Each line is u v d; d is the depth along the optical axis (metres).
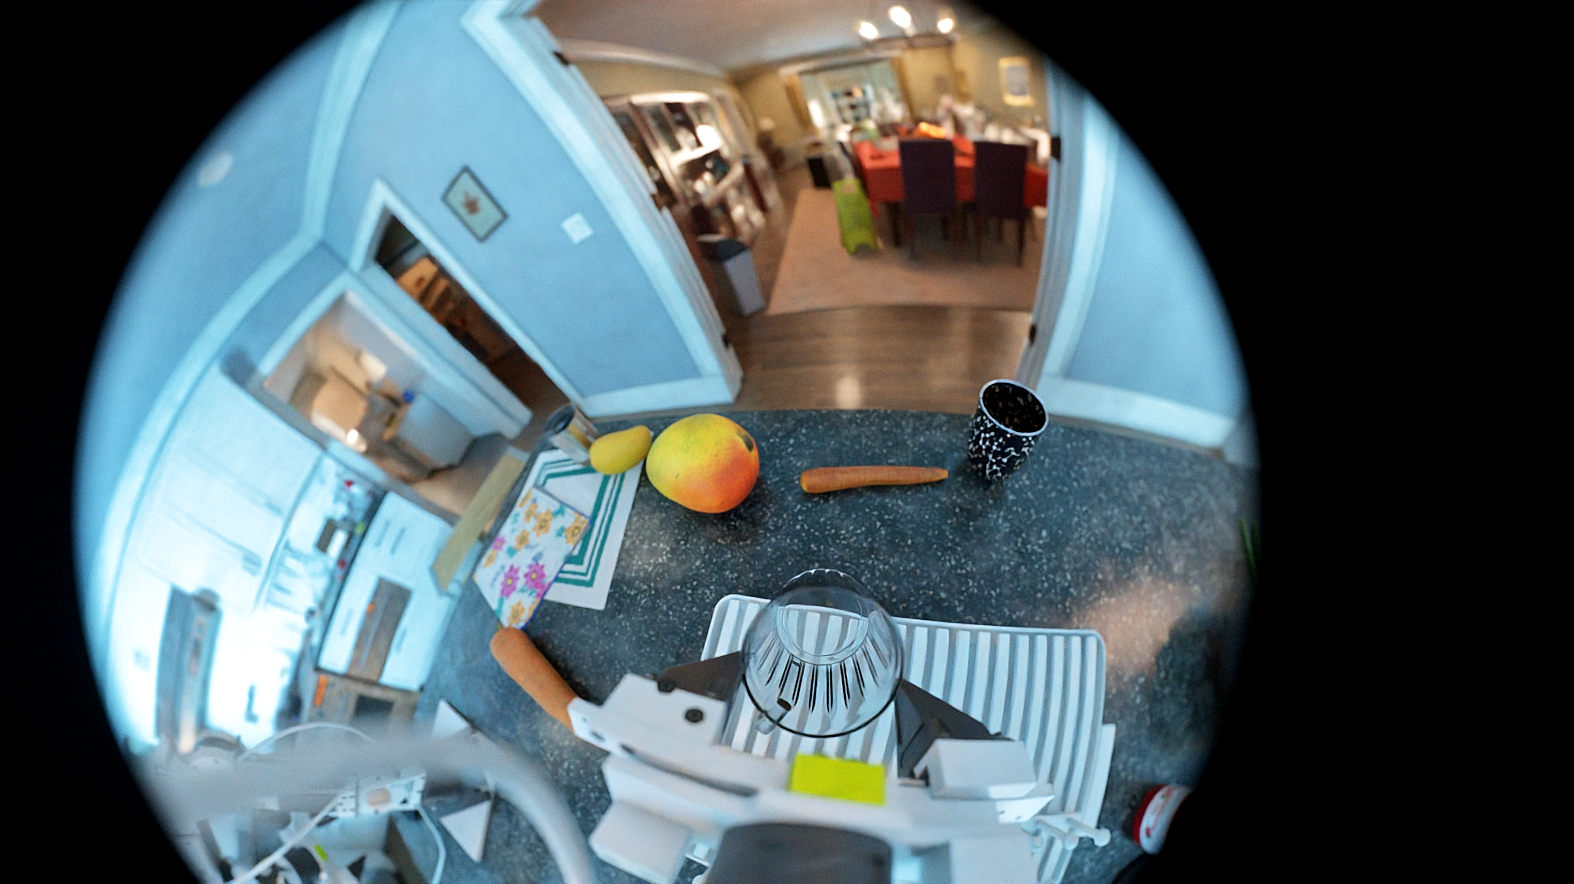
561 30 0.674
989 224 1.500
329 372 3.427
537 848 0.284
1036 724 0.130
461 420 3.496
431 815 0.349
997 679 0.168
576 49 0.963
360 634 1.518
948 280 1.471
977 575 0.235
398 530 1.749
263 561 1.116
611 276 1.309
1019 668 0.160
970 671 0.198
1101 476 0.177
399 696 1.675
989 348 1.154
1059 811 0.083
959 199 1.150
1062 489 0.207
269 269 0.856
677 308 1.370
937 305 1.439
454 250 1.281
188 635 0.546
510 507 0.672
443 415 3.401
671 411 2.050
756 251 2.831
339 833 1.015
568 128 0.662
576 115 0.618
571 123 0.642
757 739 0.244
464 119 0.590
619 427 0.615
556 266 1.314
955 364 1.232
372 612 1.600
